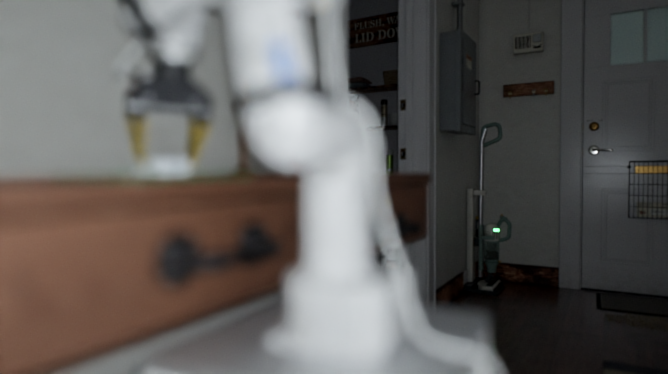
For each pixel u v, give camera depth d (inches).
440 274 112.95
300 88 18.48
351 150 21.74
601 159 128.40
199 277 24.14
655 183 122.64
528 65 136.64
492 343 91.05
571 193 131.61
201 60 46.45
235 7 19.38
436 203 109.75
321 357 20.52
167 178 22.65
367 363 19.86
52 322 17.79
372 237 41.33
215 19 48.03
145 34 26.11
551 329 98.88
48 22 33.82
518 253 139.44
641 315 108.08
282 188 30.44
